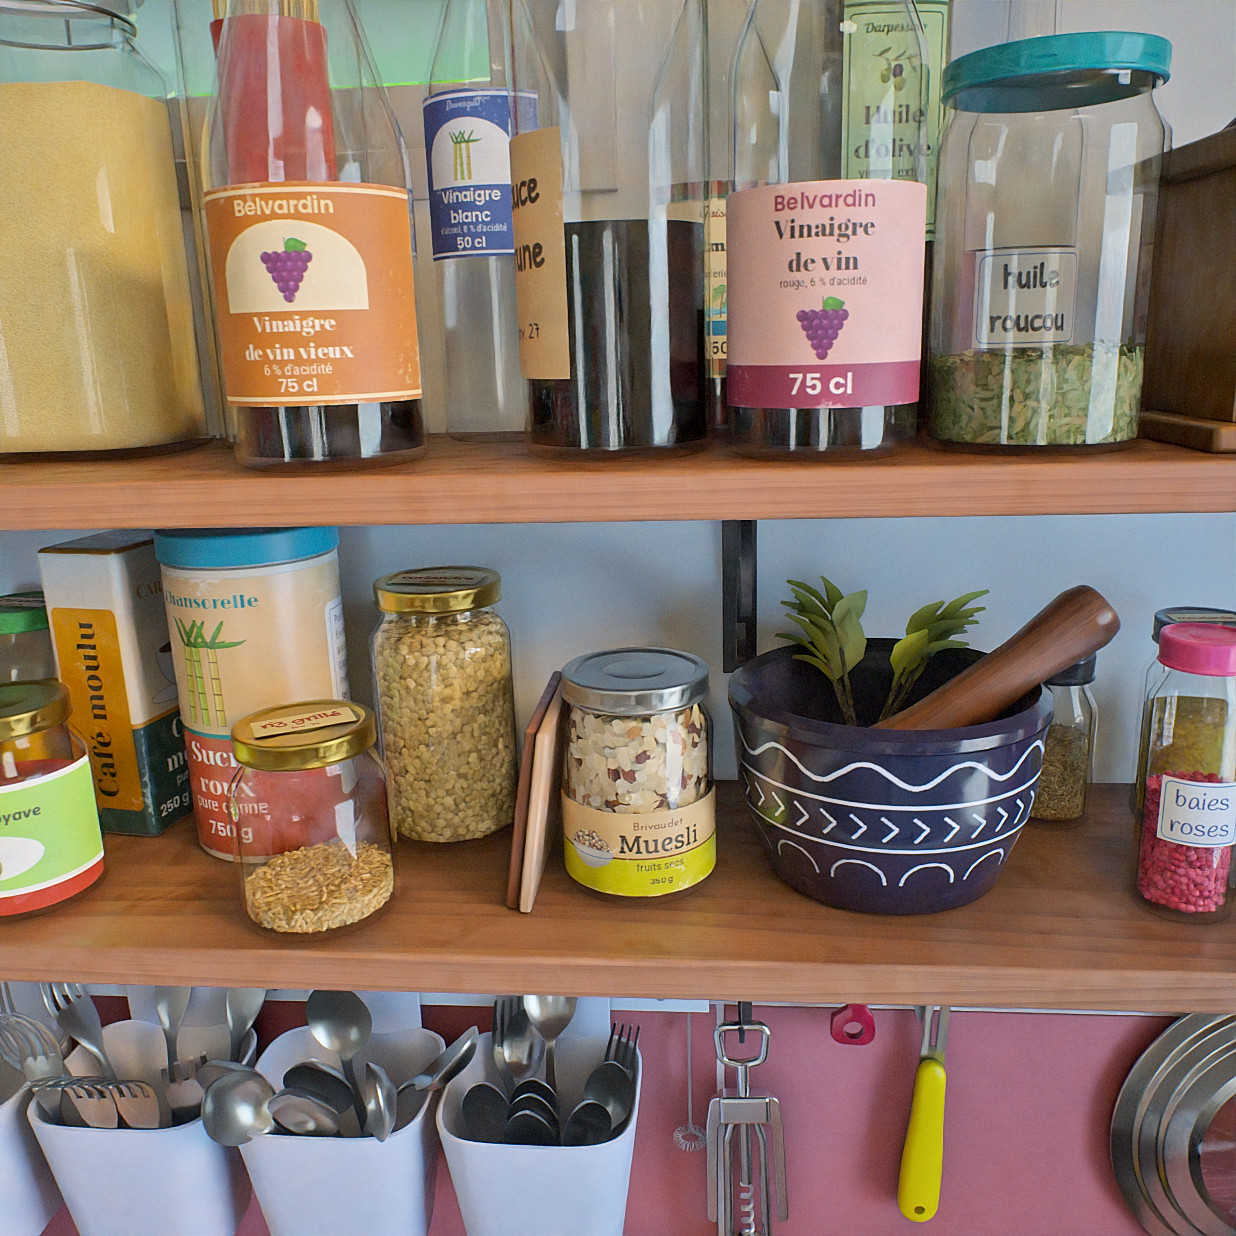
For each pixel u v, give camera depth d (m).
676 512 0.420
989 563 0.613
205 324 0.618
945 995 0.461
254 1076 0.603
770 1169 0.716
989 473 0.406
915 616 0.552
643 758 0.497
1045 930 0.484
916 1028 0.680
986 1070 0.683
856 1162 0.708
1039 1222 0.707
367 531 0.641
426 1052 0.686
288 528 0.539
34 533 0.660
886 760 0.458
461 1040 0.649
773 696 0.571
